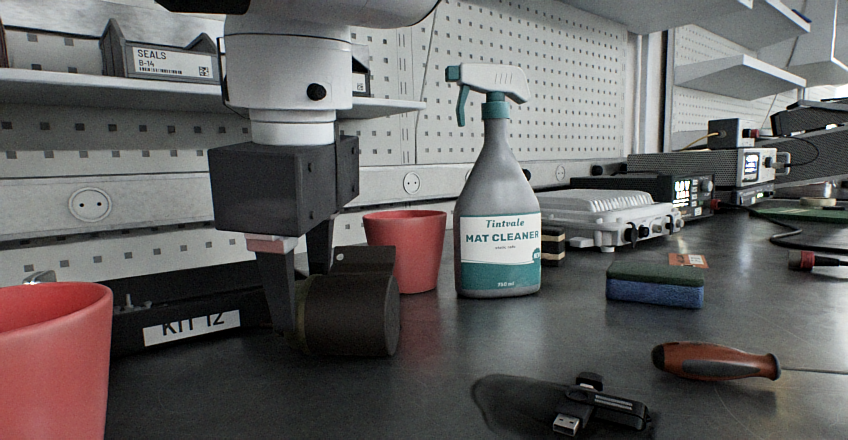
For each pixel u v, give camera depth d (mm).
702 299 457
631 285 486
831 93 3949
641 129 1737
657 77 1880
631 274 485
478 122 1128
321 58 292
